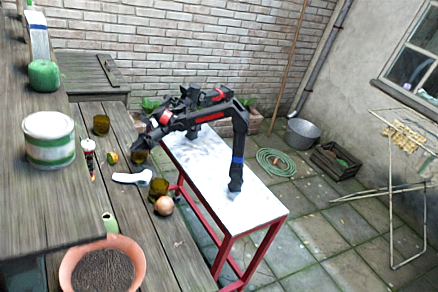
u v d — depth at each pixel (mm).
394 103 2818
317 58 3499
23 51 1011
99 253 947
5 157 628
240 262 2075
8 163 617
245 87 3356
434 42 4477
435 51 4479
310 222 2551
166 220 1186
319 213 2668
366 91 3038
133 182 1286
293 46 2993
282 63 3385
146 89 2791
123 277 901
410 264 2444
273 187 2802
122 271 916
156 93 2875
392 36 2762
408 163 2775
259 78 3365
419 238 2723
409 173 2778
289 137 3424
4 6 1924
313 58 3547
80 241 524
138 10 2317
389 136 2221
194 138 1649
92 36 2285
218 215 1265
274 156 3202
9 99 786
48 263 945
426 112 2567
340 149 3316
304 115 3767
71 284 854
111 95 1980
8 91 813
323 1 3094
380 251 2479
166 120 1240
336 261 2285
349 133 3258
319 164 3225
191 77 2939
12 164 617
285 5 2912
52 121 624
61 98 846
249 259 2112
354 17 3053
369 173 3115
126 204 1201
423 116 2494
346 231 2569
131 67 2592
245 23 2831
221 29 2754
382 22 2824
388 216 2869
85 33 2249
